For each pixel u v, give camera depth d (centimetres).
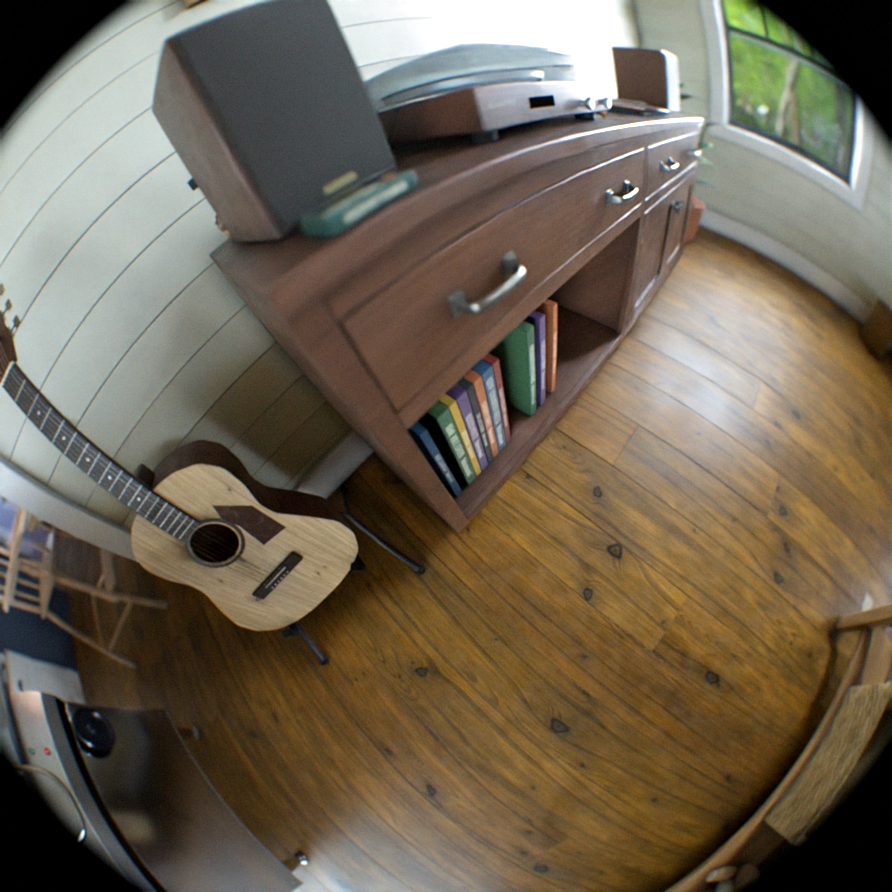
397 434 41.0
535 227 36.4
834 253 63.6
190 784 37.6
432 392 41.3
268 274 21.5
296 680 75.0
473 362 44.0
